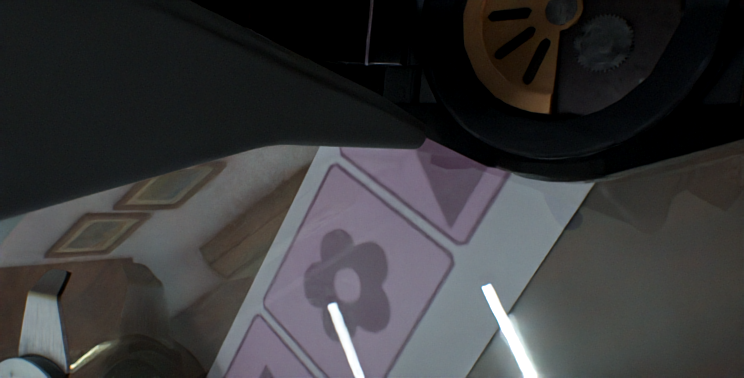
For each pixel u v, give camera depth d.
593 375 0.087
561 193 0.090
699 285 0.079
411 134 0.061
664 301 0.082
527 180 0.093
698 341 0.079
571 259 0.090
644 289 0.083
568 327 0.090
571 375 0.089
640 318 0.084
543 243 0.092
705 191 0.079
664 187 0.082
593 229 0.088
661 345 0.082
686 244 0.080
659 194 0.083
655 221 0.083
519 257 0.094
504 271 0.095
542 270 0.093
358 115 0.050
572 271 0.090
